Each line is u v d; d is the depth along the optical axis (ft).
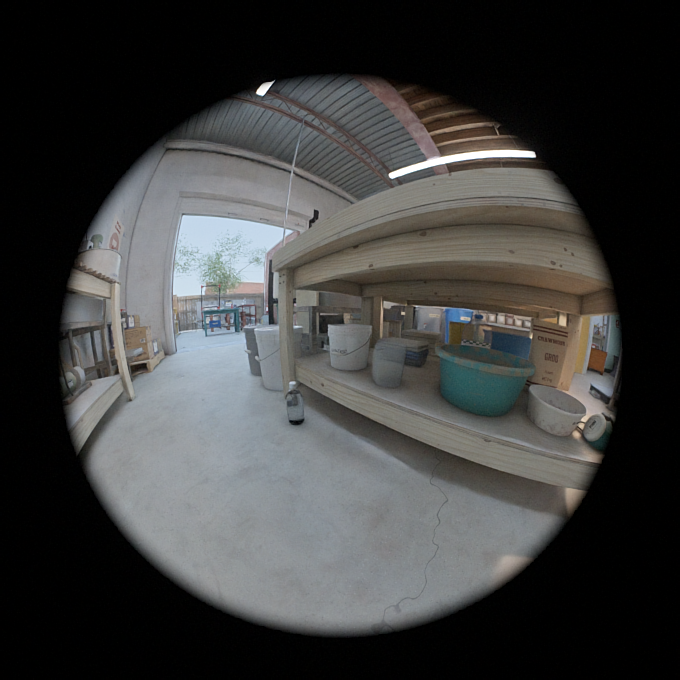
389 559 0.593
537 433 0.707
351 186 9.587
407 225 1.005
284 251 2.084
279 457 1.611
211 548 0.478
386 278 2.968
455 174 0.536
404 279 2.898
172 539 0.369
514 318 5.756
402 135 3.879
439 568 0.425
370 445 1.867
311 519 0.946
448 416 1.208
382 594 0.333
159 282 4.812
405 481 1.305
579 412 0.488
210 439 1.664
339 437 2.020
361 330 2.262
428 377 2.121
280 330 2.656
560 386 1.229
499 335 2.877
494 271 1.460
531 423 0.842
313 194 9.344
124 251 2.626
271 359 3.096
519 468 0.659
